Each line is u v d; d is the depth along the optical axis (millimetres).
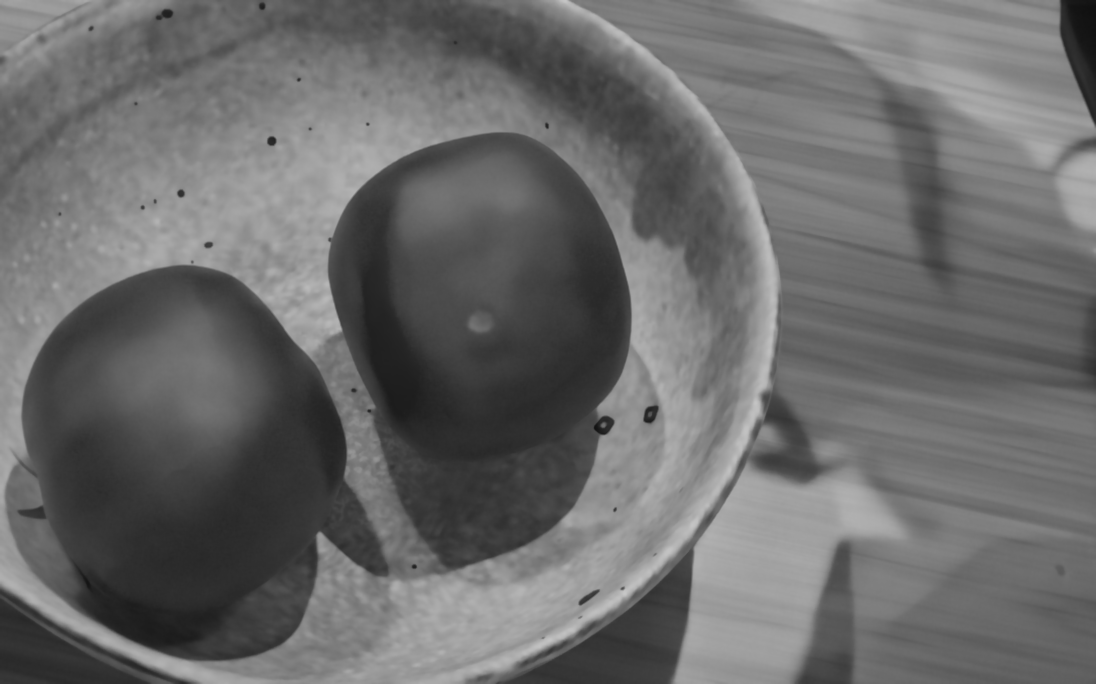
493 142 463
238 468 430
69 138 503
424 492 491
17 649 482
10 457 477
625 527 473
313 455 442
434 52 518
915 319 542
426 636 467
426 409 456
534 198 455
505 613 468
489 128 522
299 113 525
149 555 434
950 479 518
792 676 488
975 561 506
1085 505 516
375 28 517
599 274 458
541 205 455
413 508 489
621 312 462
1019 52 591
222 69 517
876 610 498
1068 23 424
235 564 441
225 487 431
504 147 462
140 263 514
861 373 532
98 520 432
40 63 493
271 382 436
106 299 450
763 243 472
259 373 435
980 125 576
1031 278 550
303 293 518
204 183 522
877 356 535
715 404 468
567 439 498
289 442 436
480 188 455
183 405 429
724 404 462
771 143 570
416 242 452
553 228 455
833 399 528
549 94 513
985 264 552
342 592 476
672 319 495
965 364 535
